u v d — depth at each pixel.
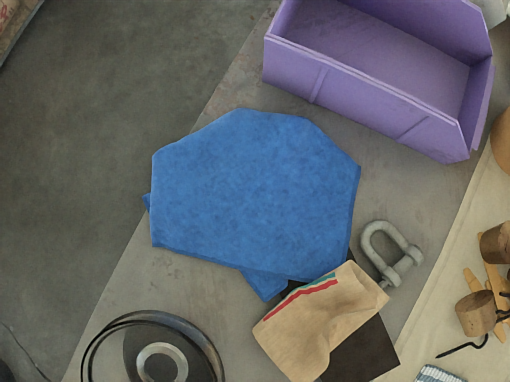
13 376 1.168
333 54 0.495
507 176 0.484
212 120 0.488
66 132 1.341
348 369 0.446
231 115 0.468
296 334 0.438
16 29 1.262
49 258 1.292
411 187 0.482
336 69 0.374
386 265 0.455
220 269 0.469
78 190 1.319
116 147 1.336
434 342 0.460
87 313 1.273
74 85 1.360
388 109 0.415
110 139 1.339
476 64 0.482
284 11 0.402
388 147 0.487
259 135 0.460
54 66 1.368
